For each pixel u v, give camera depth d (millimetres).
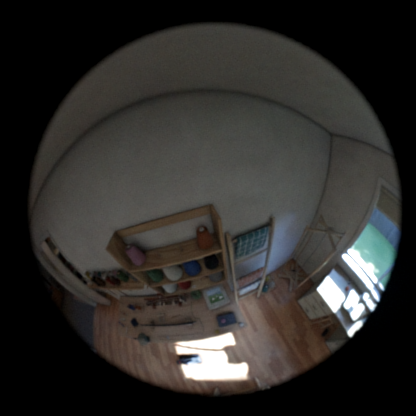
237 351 596
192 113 335
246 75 173
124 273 592
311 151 621
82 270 453
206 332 588
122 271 585
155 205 484
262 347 567
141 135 314
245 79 199
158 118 303
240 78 196
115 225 447
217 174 509
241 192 603
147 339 399
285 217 898
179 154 411
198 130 382
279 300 1206
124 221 459
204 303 878
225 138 431
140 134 310
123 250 471
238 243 732
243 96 332
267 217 794
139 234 526
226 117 379
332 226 932
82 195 291
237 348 645
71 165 188
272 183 644
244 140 458
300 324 673
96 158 264
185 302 843
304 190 819
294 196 798
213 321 693
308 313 724
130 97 168
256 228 813
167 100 270
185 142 393
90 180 290
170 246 615
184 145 398
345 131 308
